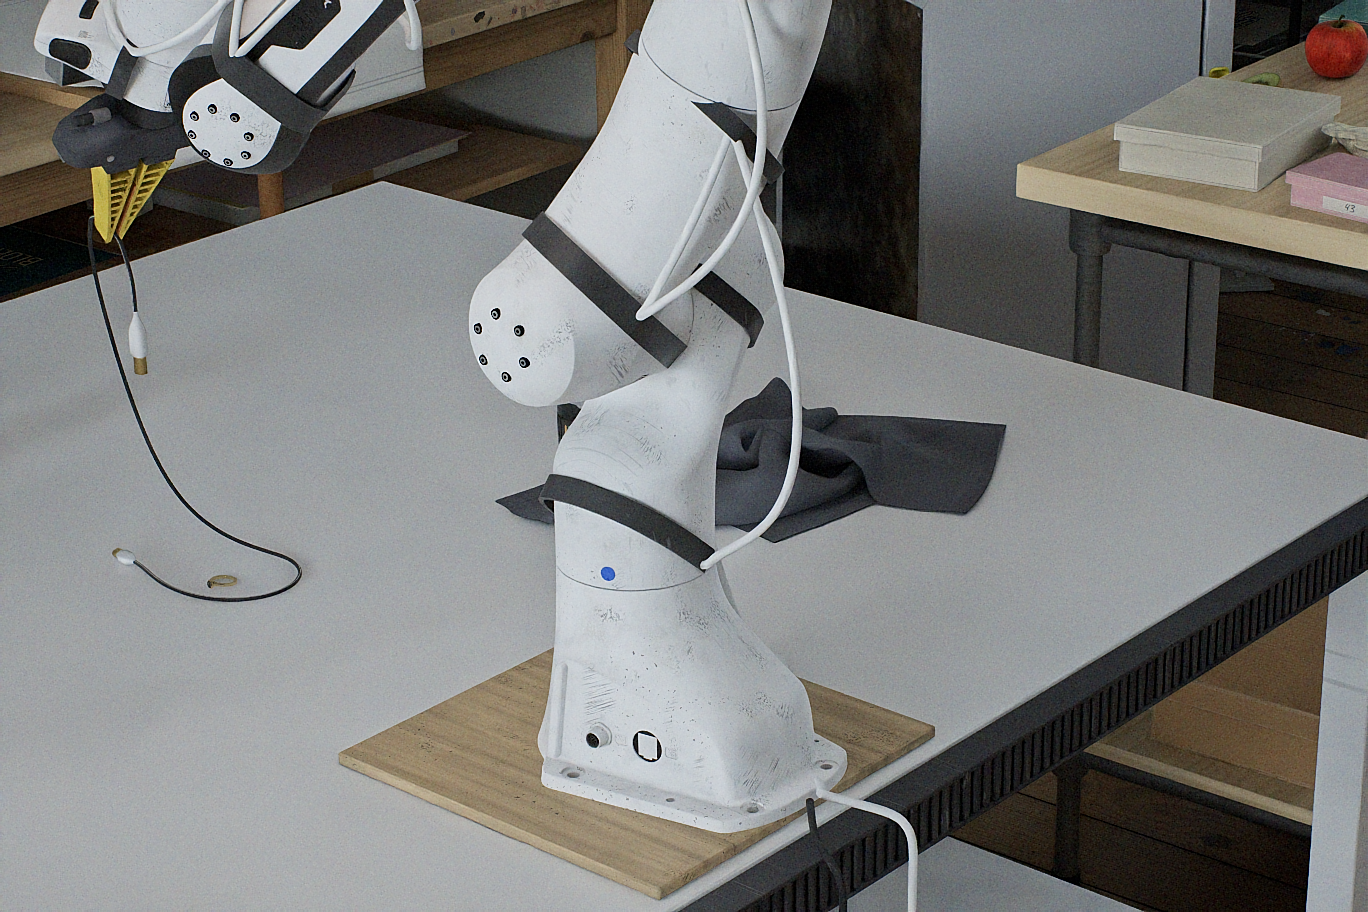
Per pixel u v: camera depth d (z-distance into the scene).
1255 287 5.510
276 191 4.011
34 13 3.840
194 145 2.138
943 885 3.138
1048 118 4.099
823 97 4.324
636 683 2.129
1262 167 3.115
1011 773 2.264
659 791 2.137
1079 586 2.487
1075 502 2.645
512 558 2.549
